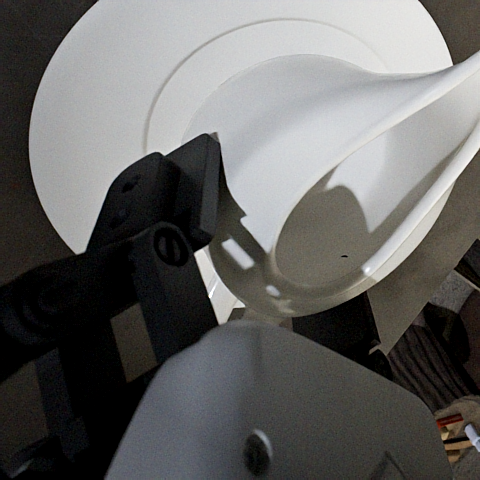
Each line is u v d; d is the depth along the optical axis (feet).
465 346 6.125
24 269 0.548
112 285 0.243
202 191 0.333
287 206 0.384
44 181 0.465
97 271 0.239
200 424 0.184
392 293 0.930
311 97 0.394
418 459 0.322
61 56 0.436
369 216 0.632
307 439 0.222
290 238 0.618
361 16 0.605
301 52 0.601
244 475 0.179
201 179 0.346
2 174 0.503
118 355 0.279
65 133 0.462
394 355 4.731
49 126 0.451
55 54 0.434
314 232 0.636
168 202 0.329
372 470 0.257
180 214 0.323
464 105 0.436
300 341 0.268
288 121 0.378
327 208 0.658
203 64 0.534
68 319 0.207
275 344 0.244
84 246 0.509
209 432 0.183
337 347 0.484
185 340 0.245
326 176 0.662
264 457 0.197
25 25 0.468
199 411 0.188
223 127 0.416
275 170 0.374
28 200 0.525
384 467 0.273
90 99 0.466
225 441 0.183
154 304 0.249
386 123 0.369
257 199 0.377
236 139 0.395
